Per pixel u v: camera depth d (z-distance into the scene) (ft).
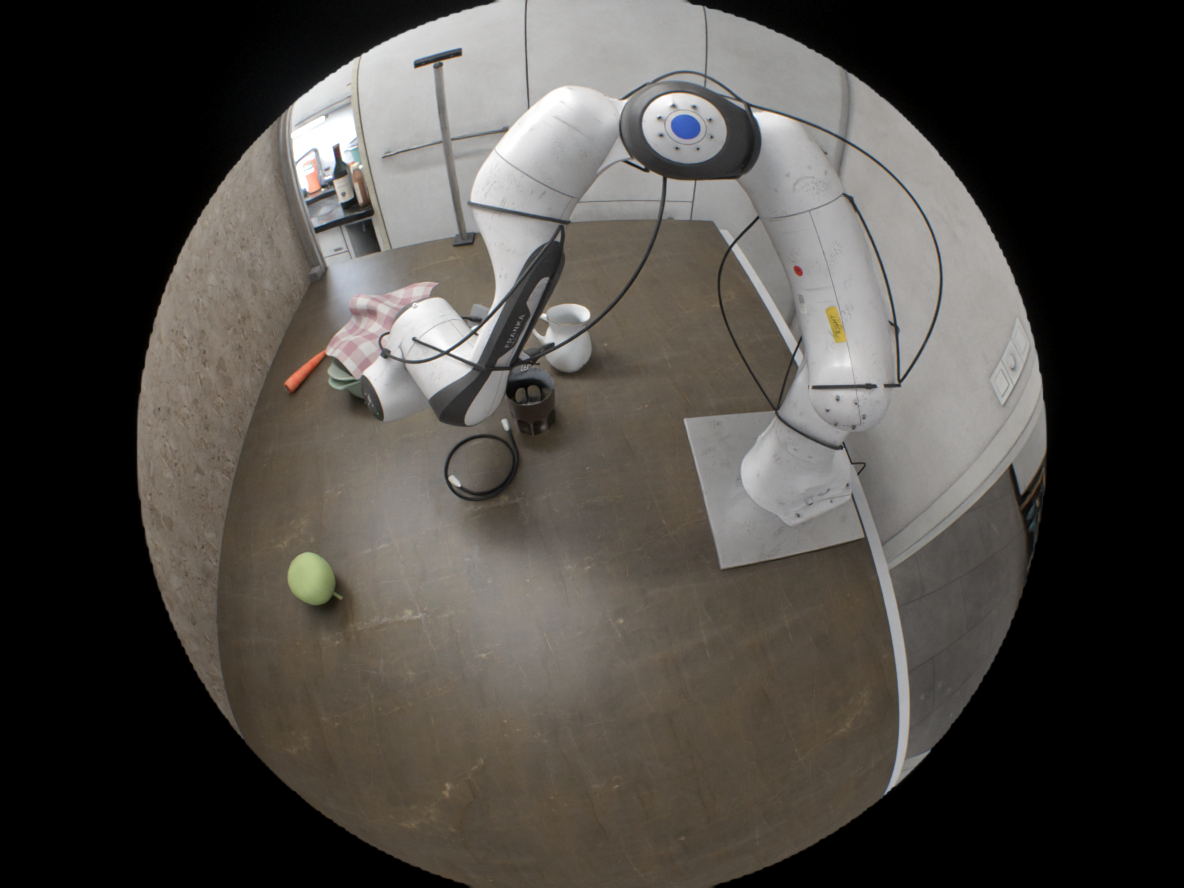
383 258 3.842
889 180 3.128
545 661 1.959
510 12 2.138
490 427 2.692
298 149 4.178
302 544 2.243
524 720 1.791
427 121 3.321
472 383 1.587
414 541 2.287
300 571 1.860
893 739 1.511
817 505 2.319
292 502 2.394
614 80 3.193
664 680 1.900
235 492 2.415
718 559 2.220
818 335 1.364
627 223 4.020
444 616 2.068
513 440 2.614
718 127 0.876
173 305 1.463
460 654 1.964
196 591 1.702
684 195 4.489
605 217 4.709
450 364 1.610
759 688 1.844
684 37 2.612
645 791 1.576
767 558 2.195
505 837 1.397
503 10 2.068
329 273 3.800
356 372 2.503
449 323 1.676
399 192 4.010
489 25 2.303
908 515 3.938
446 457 2.578
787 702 1.785
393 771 1.564
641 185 4.363
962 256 2.412
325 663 1.864
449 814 1.453
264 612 1.974
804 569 2.177
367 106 2.892
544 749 1.710
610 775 1.633
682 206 4.620
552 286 1.494
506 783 1.596
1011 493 5.150
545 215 1.283
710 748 1.689
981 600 4.189
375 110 2.984
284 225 2.985
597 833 1.435
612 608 2.106
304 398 2.864
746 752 1.657
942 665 3.800
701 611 2.085
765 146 1.019
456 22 2.088
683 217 4.754
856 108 2.917
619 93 3.340
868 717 1.652
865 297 1.224
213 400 2.232
